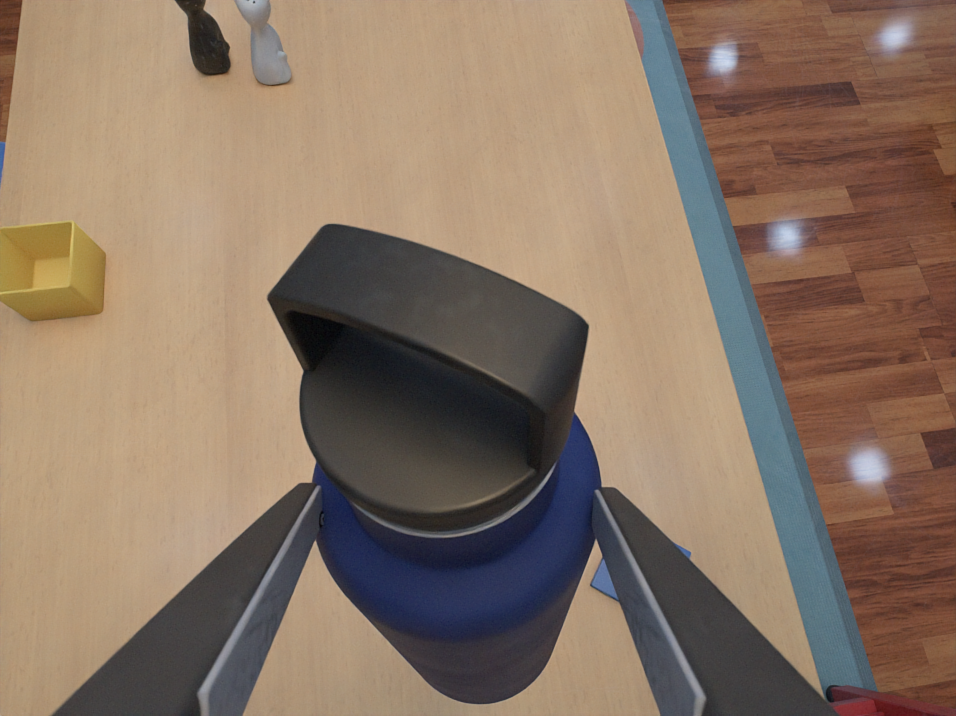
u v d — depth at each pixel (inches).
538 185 29.91
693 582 4.44
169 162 29.50
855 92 58.04
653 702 22.87
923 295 51.38
